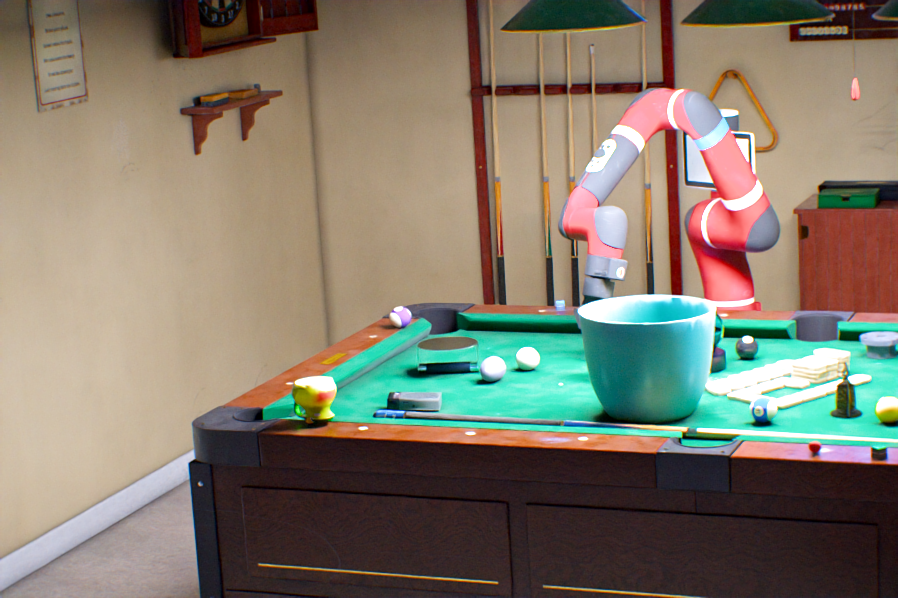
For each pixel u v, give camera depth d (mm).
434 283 7768
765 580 4046
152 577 5970
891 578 3955
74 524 6284
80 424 6330
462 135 7596
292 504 4416
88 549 6265
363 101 7717
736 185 5220
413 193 7720
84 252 6332
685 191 7321
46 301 6140
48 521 6175
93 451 6404
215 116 6905
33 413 6088
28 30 6023
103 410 6454
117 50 6488
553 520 4191
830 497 3949
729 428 4361
